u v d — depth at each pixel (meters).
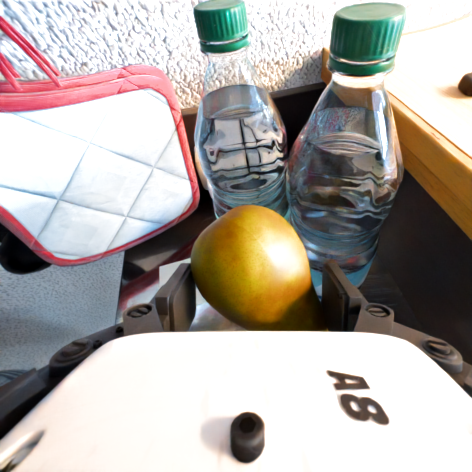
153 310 0.105
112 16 0.304
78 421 0.054
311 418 0.051
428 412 0.055
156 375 0.062
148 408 0.053
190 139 0.426
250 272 0.117
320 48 0.379
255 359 0.068
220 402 0.054
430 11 0.380
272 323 0.128
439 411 0.056
